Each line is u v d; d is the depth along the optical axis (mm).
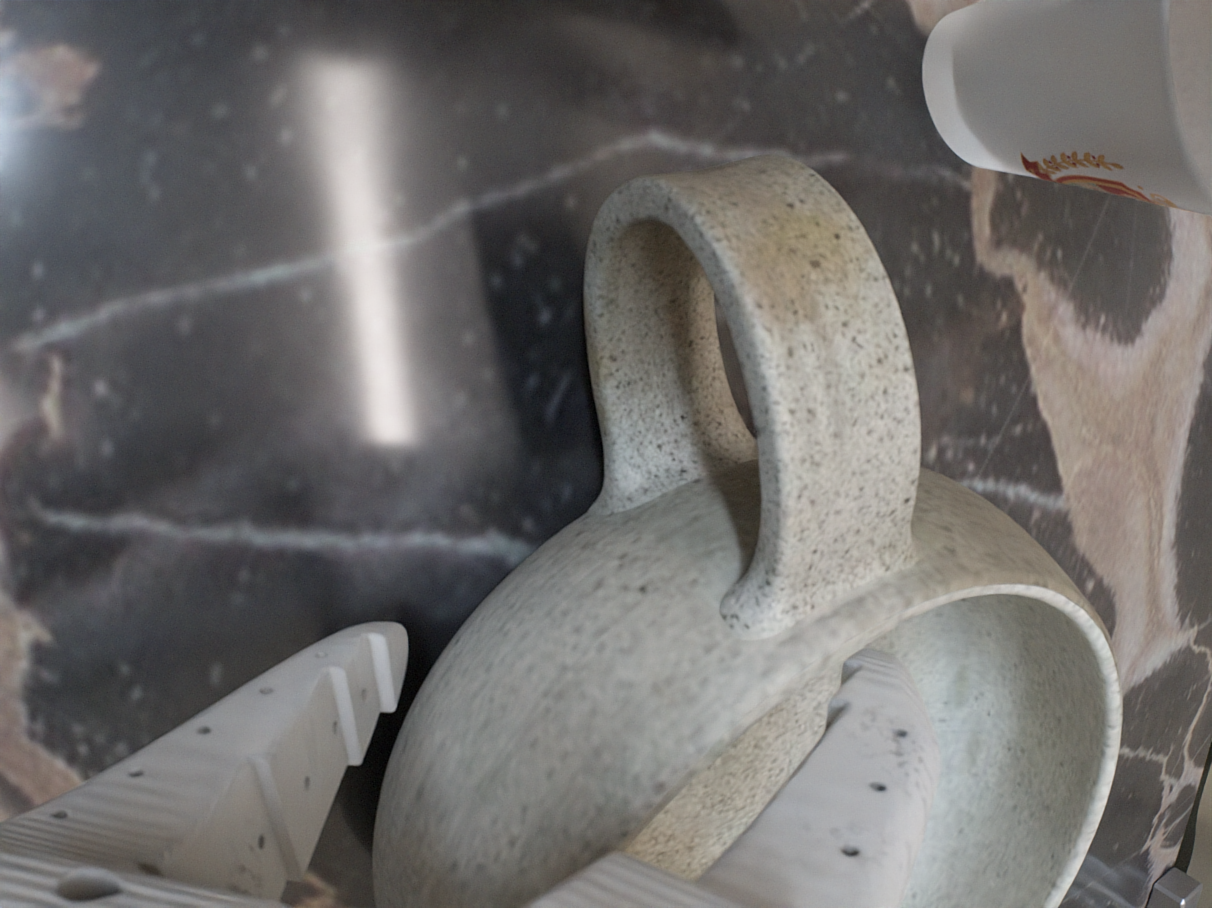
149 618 114
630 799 84
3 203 93
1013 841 154
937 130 155
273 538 120
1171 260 201
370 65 111
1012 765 160
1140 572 224
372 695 106
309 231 113
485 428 131
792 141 142
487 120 120
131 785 70
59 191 96
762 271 80
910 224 157
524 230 126
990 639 160
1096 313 188
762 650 90
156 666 116
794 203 85
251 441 116
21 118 91
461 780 96
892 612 93
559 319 132
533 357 131
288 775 82
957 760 171
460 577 134
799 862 64
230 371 113
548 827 87
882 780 75
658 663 92
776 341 79
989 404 177
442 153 118
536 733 93
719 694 88
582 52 123
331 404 120
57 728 110
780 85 138
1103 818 257
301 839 83
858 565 94
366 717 103
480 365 128
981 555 102
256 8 102
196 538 115
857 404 84
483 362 128
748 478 112
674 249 108
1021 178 168
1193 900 295
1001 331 174
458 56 116
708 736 85
